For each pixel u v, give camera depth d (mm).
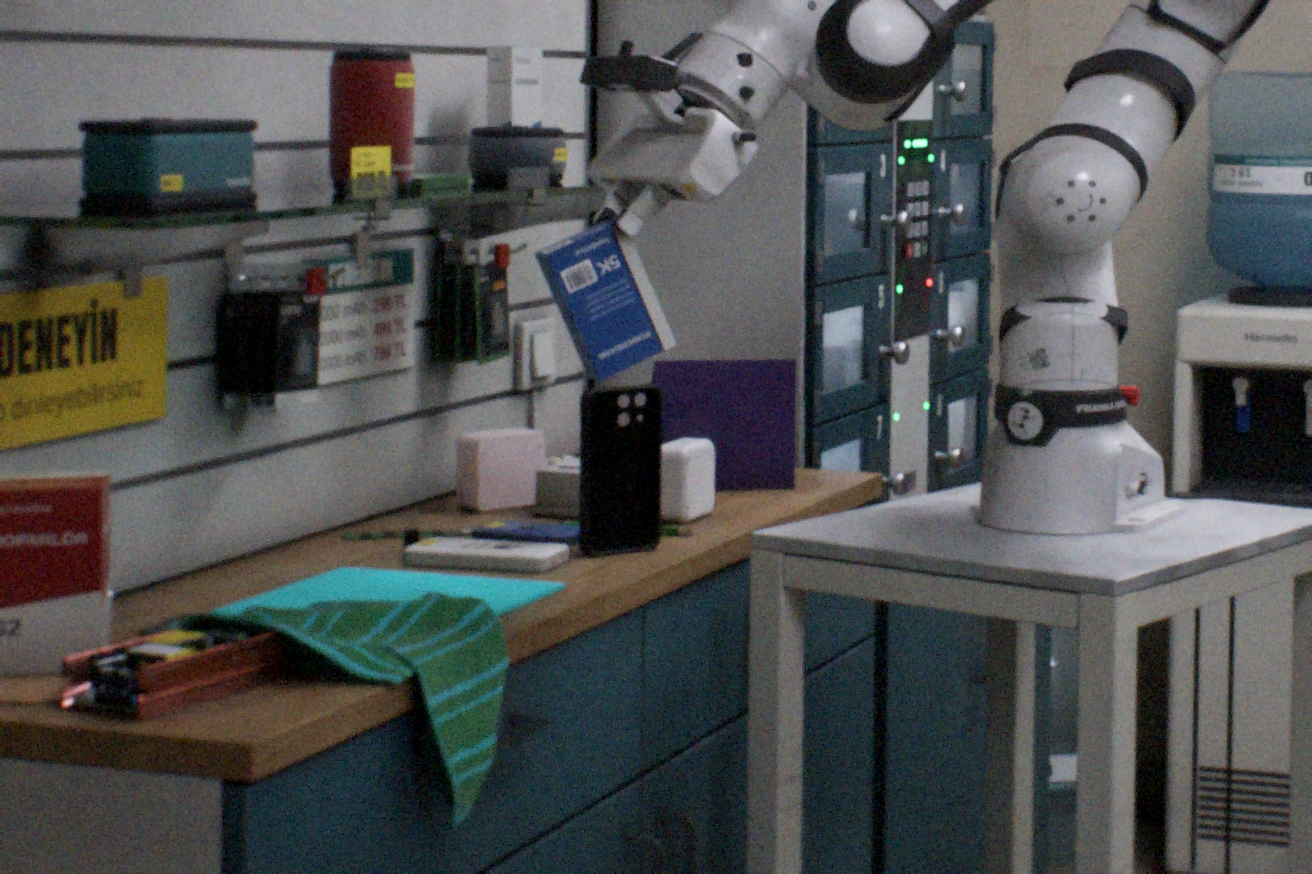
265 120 2414
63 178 2129
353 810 1876
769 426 2845
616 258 2197
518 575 2336
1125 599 2231
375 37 2601
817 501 2774
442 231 2740
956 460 3498
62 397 2127
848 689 2902
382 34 2614
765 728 2430
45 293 2102
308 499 2503
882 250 3279
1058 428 2445
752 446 2842
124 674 1826
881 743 3040
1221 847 4148
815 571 2395
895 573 2346
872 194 3236
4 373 2056
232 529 2379
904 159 3345
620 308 2201
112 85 2189
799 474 2957
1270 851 4125
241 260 2378
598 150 3118
